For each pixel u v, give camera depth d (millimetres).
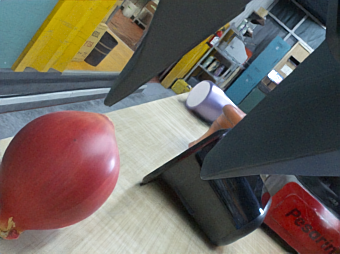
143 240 306
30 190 200
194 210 376
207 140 350
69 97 2327
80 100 2530
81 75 2204
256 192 392
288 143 136
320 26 7732
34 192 200
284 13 7882
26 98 1852
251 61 8142
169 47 107
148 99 3868
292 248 576
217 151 163
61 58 1896
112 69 2720
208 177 159
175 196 421
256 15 6329
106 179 218
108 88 2884
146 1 8380
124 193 345
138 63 116
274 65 7550
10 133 1672
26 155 203
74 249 242
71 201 206
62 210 206
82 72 2183
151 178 368
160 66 114
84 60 2388
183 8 95
